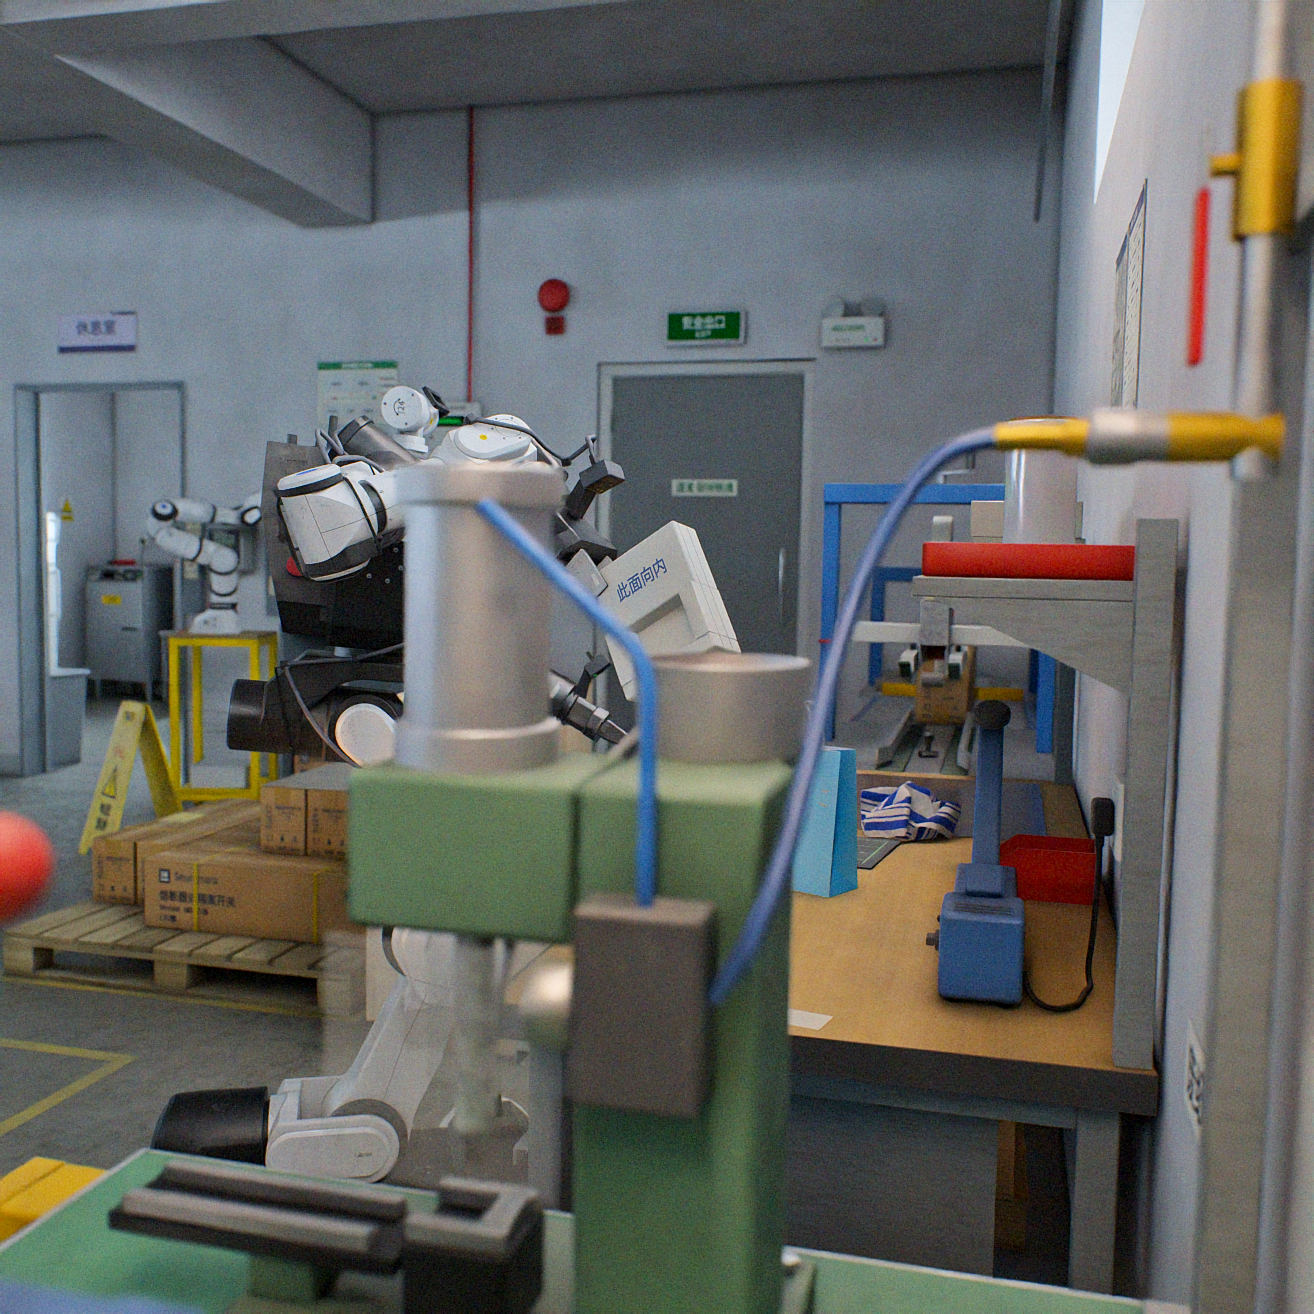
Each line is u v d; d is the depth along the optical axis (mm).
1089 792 2435
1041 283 5458
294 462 1981
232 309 6431
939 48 5244
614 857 613
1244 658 702
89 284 6629
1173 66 1505
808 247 5694
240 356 6438
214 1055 3200
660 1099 578
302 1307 707
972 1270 1393
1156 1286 1253
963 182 5511
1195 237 635
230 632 5927
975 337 5541
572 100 5920
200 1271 795
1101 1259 1309
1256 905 709
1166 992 1262
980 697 4631
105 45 4049
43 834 5589
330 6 3727
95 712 9658
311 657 2038
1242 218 626
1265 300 625
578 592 597
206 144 5024
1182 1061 1141
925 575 1340
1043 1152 2311
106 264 6596
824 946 1650
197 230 6451
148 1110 2882
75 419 10352
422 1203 822
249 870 3720
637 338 5918
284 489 1589
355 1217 729
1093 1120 1301
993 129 5466
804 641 5857
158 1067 3120
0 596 6896
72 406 10314
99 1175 922
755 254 5755
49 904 4509
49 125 6414
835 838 1926
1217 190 1131
